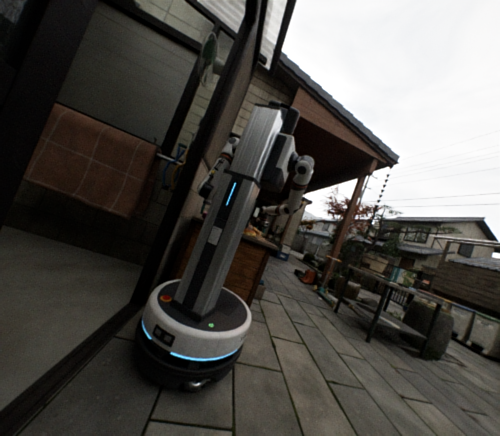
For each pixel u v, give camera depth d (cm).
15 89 22.5
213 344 67.5
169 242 112.0
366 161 332.1
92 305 93.1
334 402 90.9
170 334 64.6
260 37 147.8
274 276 305.1
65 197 144.7
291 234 890.8
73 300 91.6
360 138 304.0
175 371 63.8
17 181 26.2
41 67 24.1
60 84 26.8
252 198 79.3
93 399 56.3
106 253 152.3
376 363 145.5
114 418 53.8
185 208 118.4
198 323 71.4
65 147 123.0
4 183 24.9
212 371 68.9
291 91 305.7
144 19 149.8
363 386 111.7
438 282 437.5
